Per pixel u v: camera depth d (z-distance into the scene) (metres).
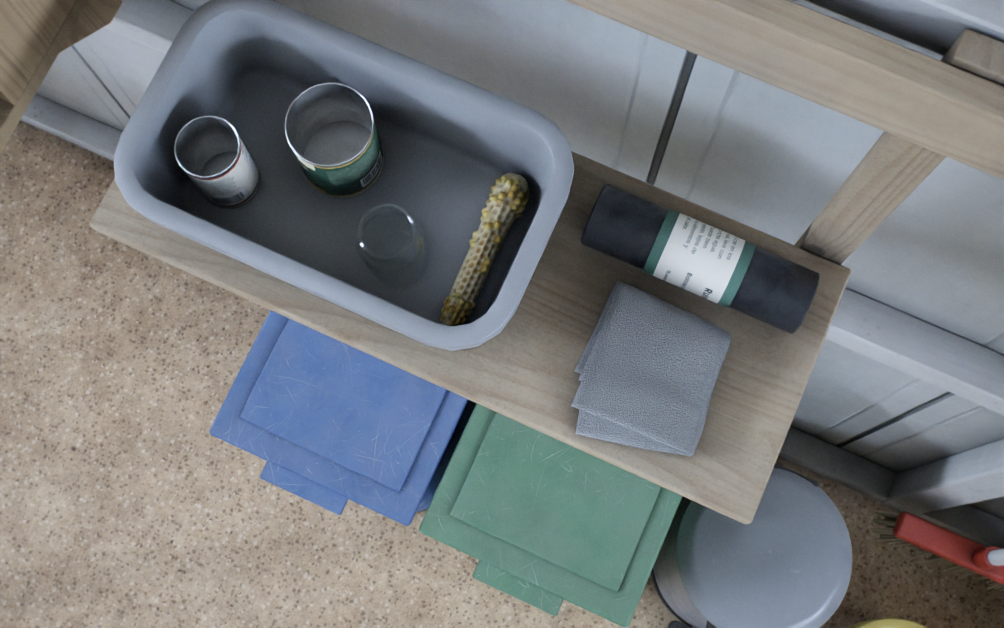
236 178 1.019
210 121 1.012
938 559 1.870
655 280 1.056
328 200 1.072
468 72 1.222
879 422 1.779
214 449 2.089
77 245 2.178
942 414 1.605
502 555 1.537
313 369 1.590
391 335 1.047
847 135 0.996
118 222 1.073
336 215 1.069
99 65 1.824
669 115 1.120
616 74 1.078
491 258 1.037
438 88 0.992
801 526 1.669
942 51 0.735
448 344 0.942
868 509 2.053
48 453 2.090
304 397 1.582
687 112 1.087
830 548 1.669
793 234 1.246
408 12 1.150
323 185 1.046
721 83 1.007
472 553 1.538
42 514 2.066
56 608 2.029
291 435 1.570
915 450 1.838
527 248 0.960
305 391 1.584
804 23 0.703
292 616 2.022
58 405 2.110
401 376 1.587
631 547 1.532
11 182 2.207
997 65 0.691
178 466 2.083
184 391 2.113
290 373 1.589
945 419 1.620
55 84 2.067
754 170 1.141
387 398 1.580
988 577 1.818
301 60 1.053
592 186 1.077
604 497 1.547
